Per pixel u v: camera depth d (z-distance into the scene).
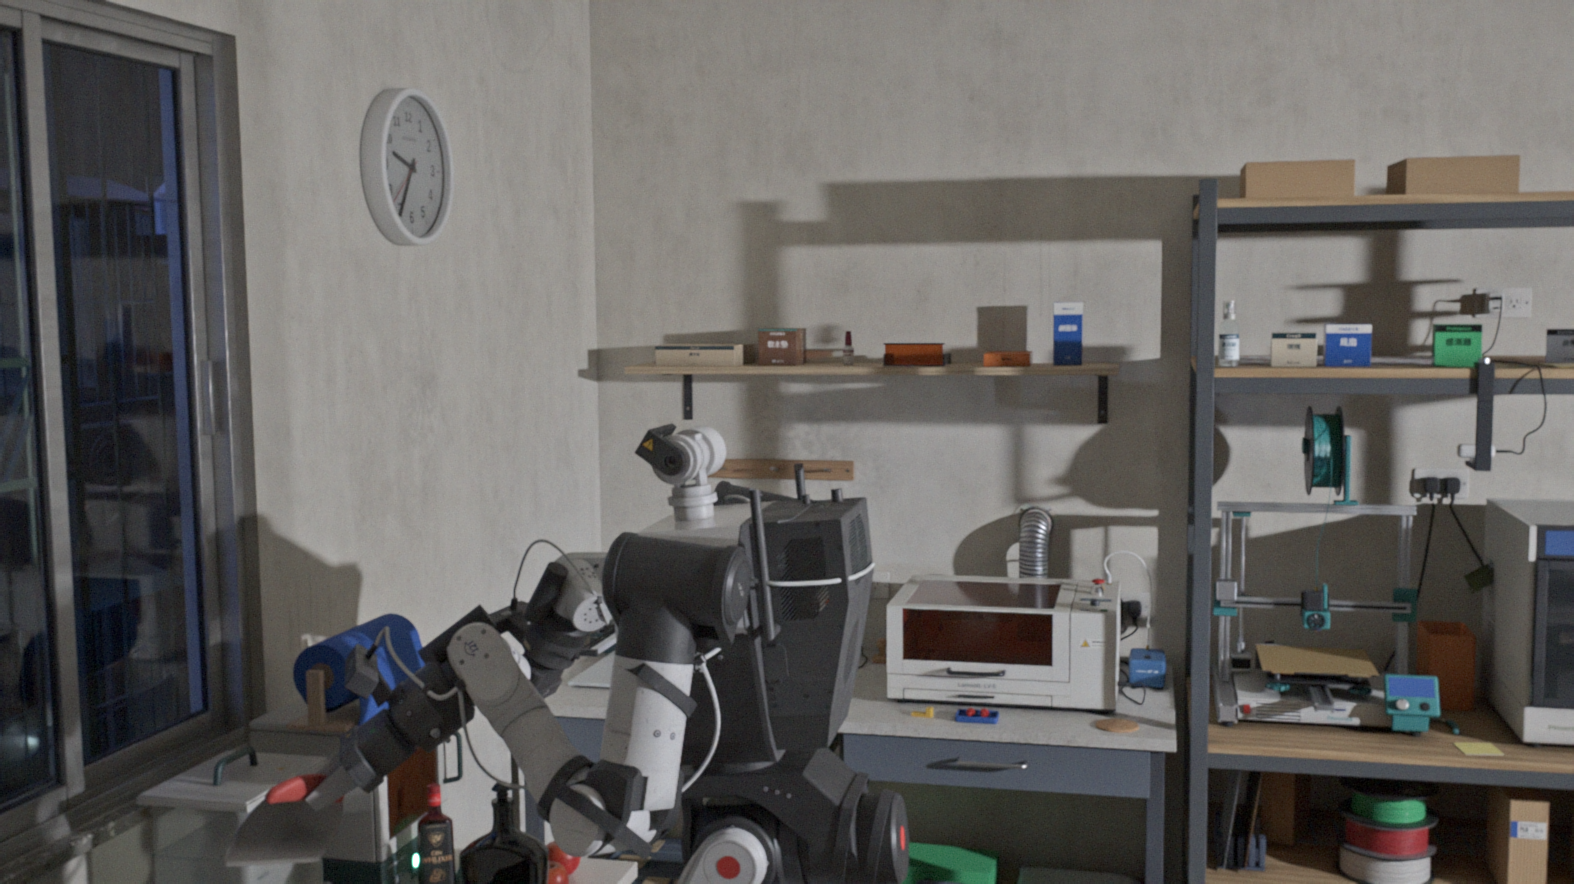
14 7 2.006
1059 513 3.814
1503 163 2.989
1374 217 3.010
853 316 3.885
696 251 3.962
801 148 3.873
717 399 3.989
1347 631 3.684
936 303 3.833
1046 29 3.706
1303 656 3.415
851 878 1.927
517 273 3.540
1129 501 3.772
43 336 2.073
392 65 2.948
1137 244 3.707
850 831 1.901
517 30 3.522
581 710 3.446
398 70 2.972
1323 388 3.064
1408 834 3.230
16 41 2.029
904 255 3.840
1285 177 3.081
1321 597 3.353
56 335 2.098
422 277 3.081
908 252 3.837
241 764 2.200
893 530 3.916
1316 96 3.581
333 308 2.748
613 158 3.989
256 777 2.141
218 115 2.444
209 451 2.489
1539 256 3.506
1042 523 3.756
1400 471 3.621
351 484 2.818
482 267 3.355
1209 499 3.134
